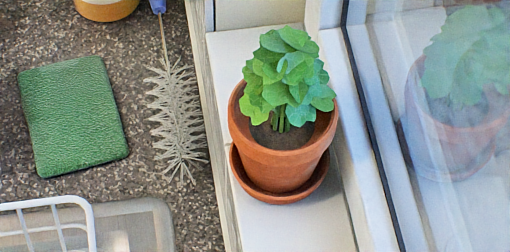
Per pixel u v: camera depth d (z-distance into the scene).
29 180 1.095
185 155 1.084
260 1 0.992
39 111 1.132
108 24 1.211
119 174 1.101
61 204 1.080
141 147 1.120
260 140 0.866
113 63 1.181
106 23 1.212
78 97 1.143
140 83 1.166
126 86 1.164
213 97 1.024
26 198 1.084
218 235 1.064
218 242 1.060
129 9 1.207
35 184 1.093
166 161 1.111
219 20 1.006
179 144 1.079
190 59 1.186
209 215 1.077
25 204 0.946
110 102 1.141
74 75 1.159
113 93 1.158
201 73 1.168
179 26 1.211
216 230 1.067
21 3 1.226
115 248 1.055
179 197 1.087
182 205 1.082
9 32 1.202
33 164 1.106
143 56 1.187
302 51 0.776
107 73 1.165
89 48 1.192
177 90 1.127
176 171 1.105
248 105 0.828
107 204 1.077
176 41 1.199
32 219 1.066
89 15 1.202
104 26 1.209
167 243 1.054
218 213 1.078
